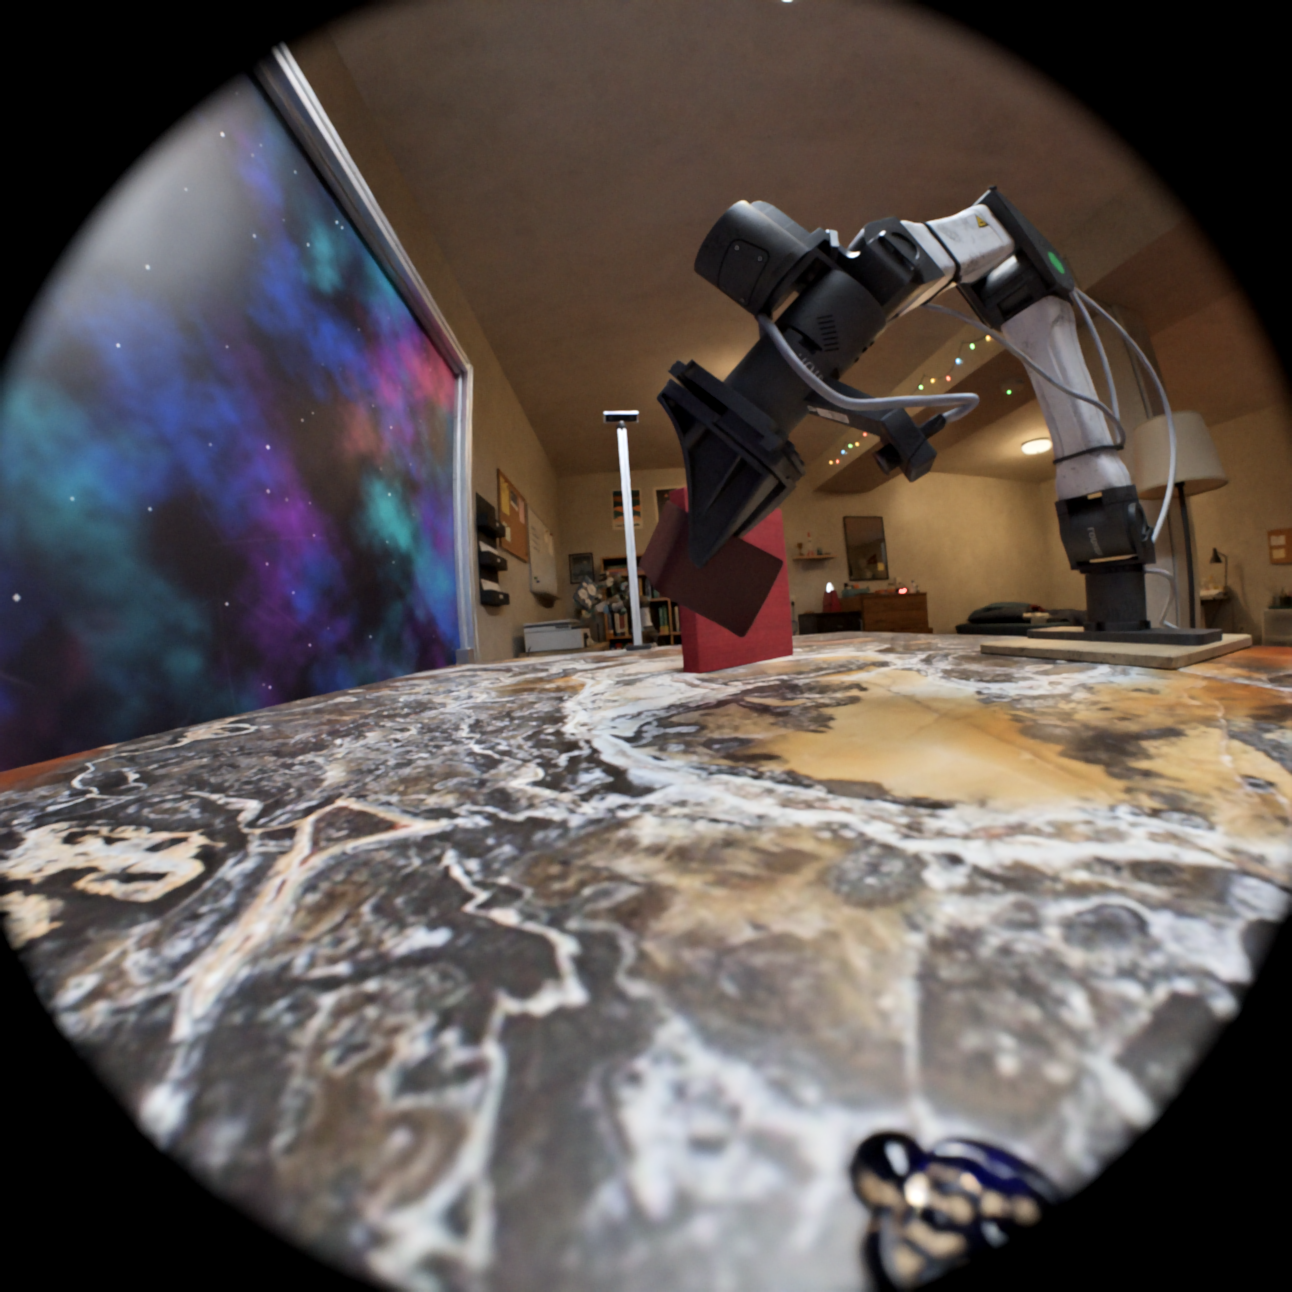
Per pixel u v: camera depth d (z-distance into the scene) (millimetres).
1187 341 1094
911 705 214
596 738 214
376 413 615
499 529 1884
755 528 515
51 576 145
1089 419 243
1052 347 245
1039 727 140
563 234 1209
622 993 53
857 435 3015
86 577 174
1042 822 76
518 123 724
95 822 82
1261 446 1364
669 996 52
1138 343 912
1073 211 746
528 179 937
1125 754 94
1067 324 233
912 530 4096
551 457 3480
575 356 2063
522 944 65
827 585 3898
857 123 700
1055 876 57
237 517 339
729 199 1072
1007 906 55
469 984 54
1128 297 844
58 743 145
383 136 653
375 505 633
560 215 1115
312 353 427
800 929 64
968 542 4117
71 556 160
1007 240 215
